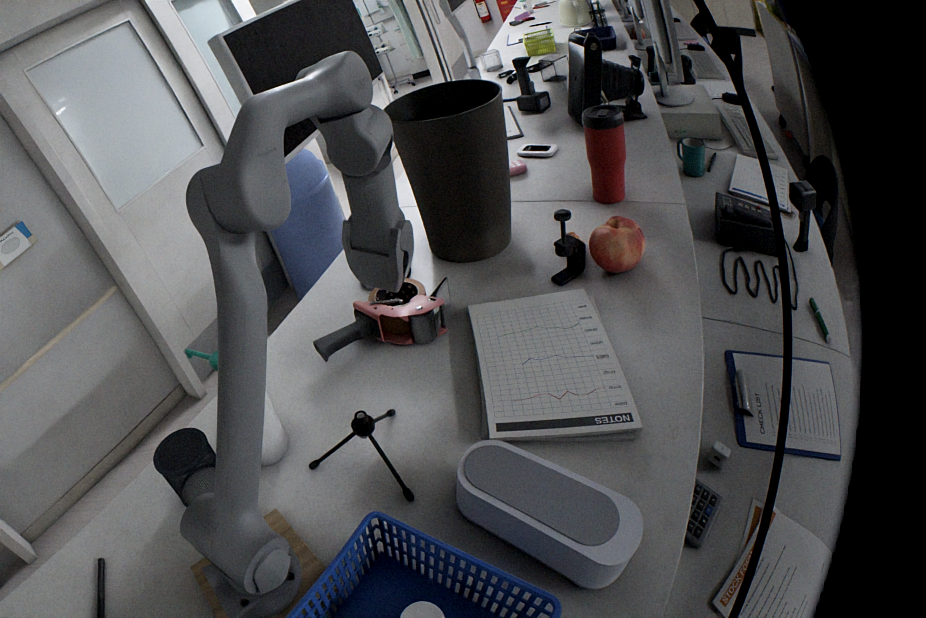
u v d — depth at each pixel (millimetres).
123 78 1992
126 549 611
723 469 188
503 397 384
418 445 442
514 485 277
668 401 217
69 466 2280
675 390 214
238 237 339
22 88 1785
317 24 573
